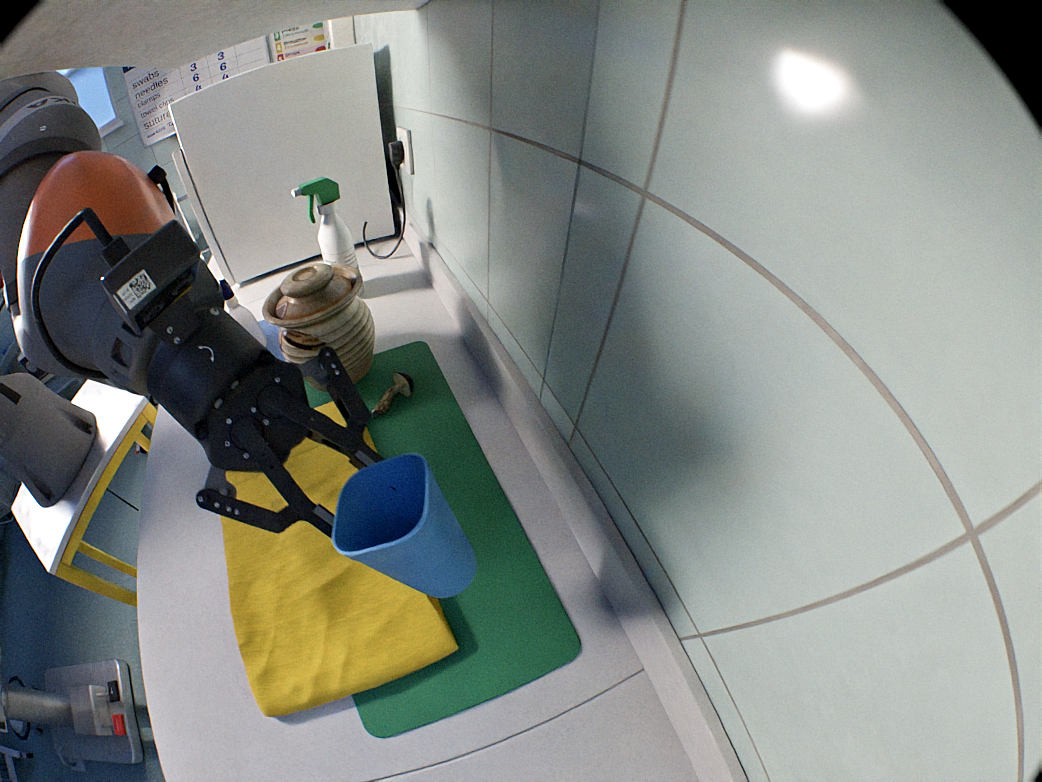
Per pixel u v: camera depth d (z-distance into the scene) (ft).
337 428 0.717
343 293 1.234
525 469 1.315
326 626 0.944
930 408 0.188
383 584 1.042
